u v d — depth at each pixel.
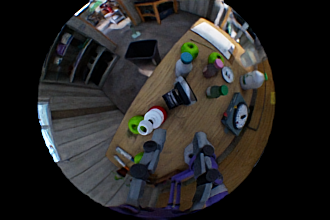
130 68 1.322
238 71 0.224
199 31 0.264
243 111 0.176
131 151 0.353
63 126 0.257
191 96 0.178
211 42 0.253
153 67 1.052
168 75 0.312
